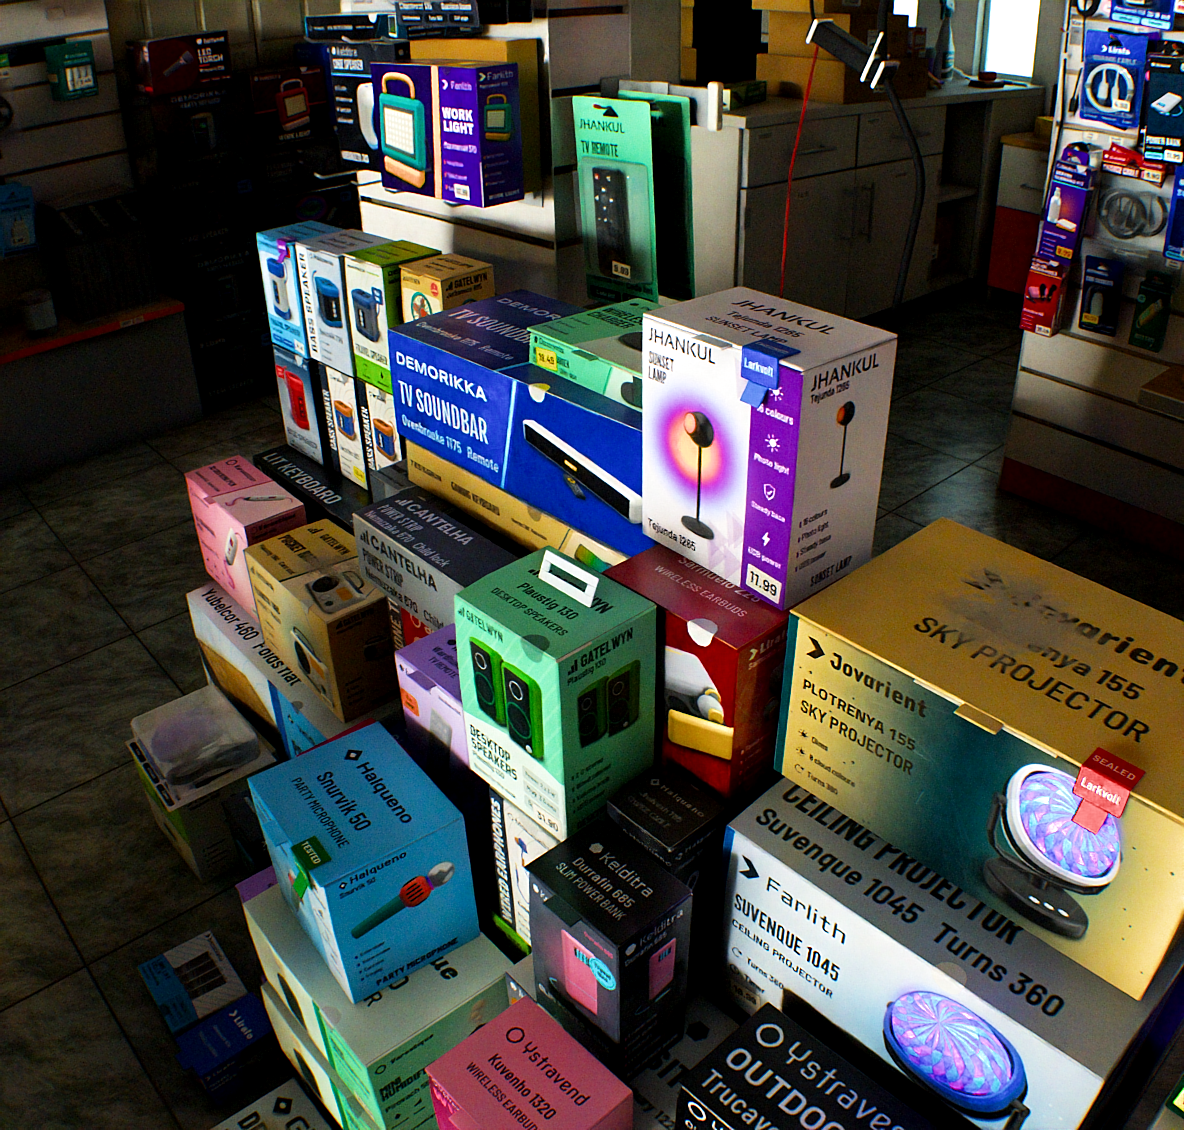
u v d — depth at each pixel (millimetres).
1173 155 1492
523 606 604
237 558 1313
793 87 2636
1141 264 1779
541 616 595
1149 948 467
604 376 768
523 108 1249
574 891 585
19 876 1304
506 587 622
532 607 603
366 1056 666
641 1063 635
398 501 940
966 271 3330
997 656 540
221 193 2438
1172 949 494
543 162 1313
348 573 1179
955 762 527
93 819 1402
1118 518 2013
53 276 2389
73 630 1811
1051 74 3181
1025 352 2038
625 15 1281
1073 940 504
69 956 1194
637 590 629
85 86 2158
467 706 660
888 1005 552
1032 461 2120
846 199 2696
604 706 606
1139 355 1865
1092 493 2039
